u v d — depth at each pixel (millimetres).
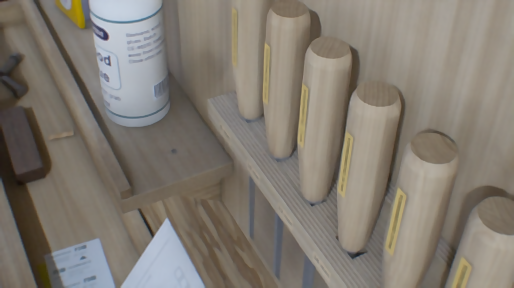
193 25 666
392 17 372
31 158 1294
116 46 639
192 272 948
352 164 361
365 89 346
